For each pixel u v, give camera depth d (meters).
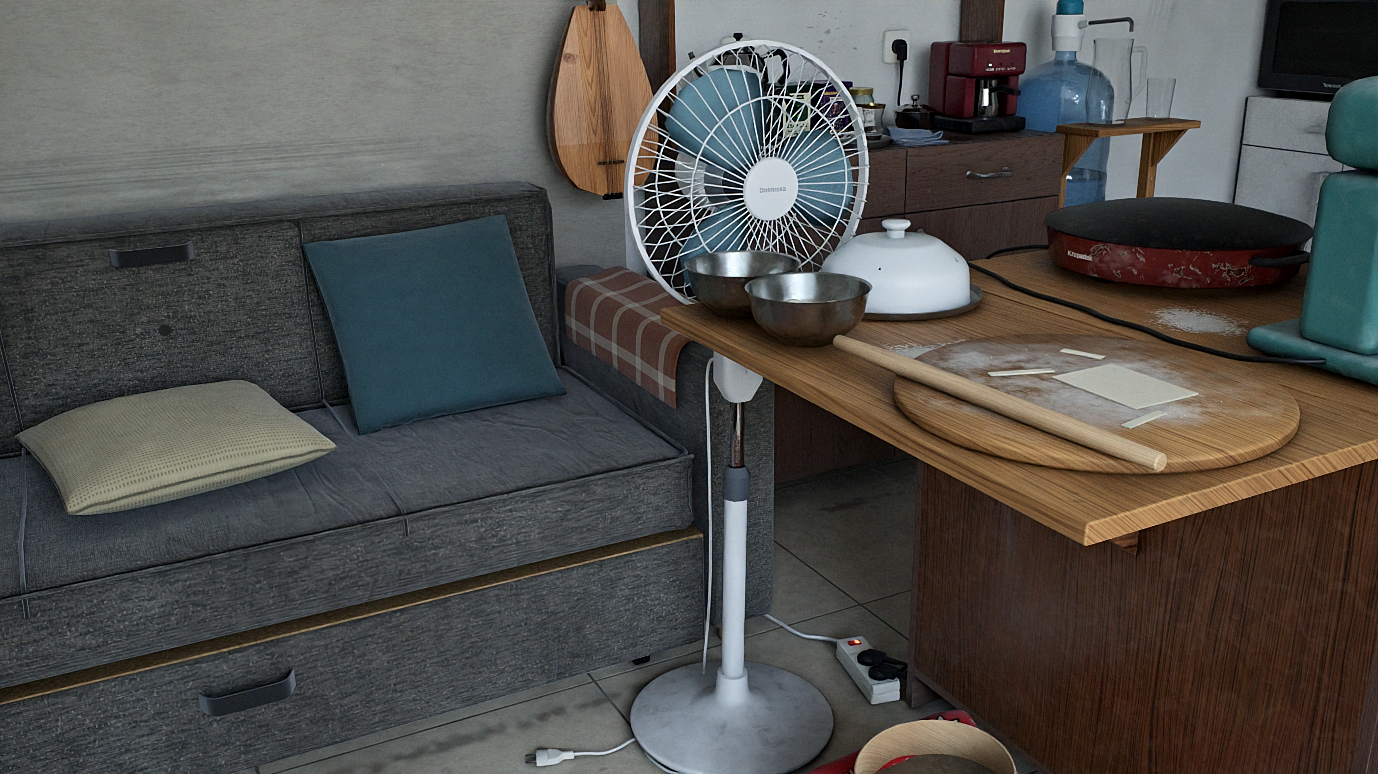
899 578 2.616
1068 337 1.460
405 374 2.280
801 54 1.750
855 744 2.052
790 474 2.875
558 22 2.721
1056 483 1.093
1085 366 1.353
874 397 1.325
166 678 1.822
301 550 1.865
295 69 2.493
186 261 2.283
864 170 1.862
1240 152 3.871
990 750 1.685
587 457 2.146
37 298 2.183
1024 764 1.993
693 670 2.233
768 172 1.723
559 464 2.116
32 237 2.167
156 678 1.816
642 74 2.658
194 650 1.856
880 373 1.404
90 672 1.801
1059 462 1.117
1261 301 1.670
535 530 2.040
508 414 2.359
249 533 1.868
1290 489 1.377
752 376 1.892
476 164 2.727
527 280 2.615
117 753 1.818
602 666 2.193
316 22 2.486
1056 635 1.774
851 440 2.932
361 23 2.527
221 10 2.399
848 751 2.034
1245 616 1.463
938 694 2.171
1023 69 2.988
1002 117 3.013
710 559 2.097
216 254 2.304
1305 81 3.651
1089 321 1.588
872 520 2.897
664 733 2.042
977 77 3.070
